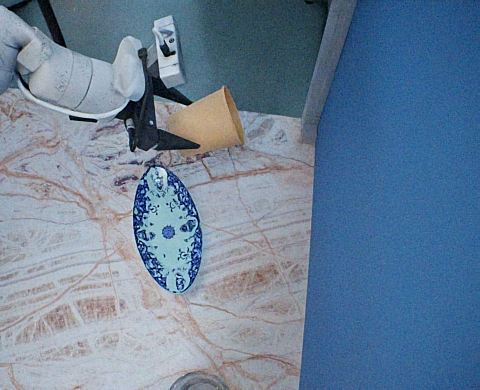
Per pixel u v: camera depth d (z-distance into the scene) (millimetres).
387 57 374
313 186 752
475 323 177
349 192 470
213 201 739
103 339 628
